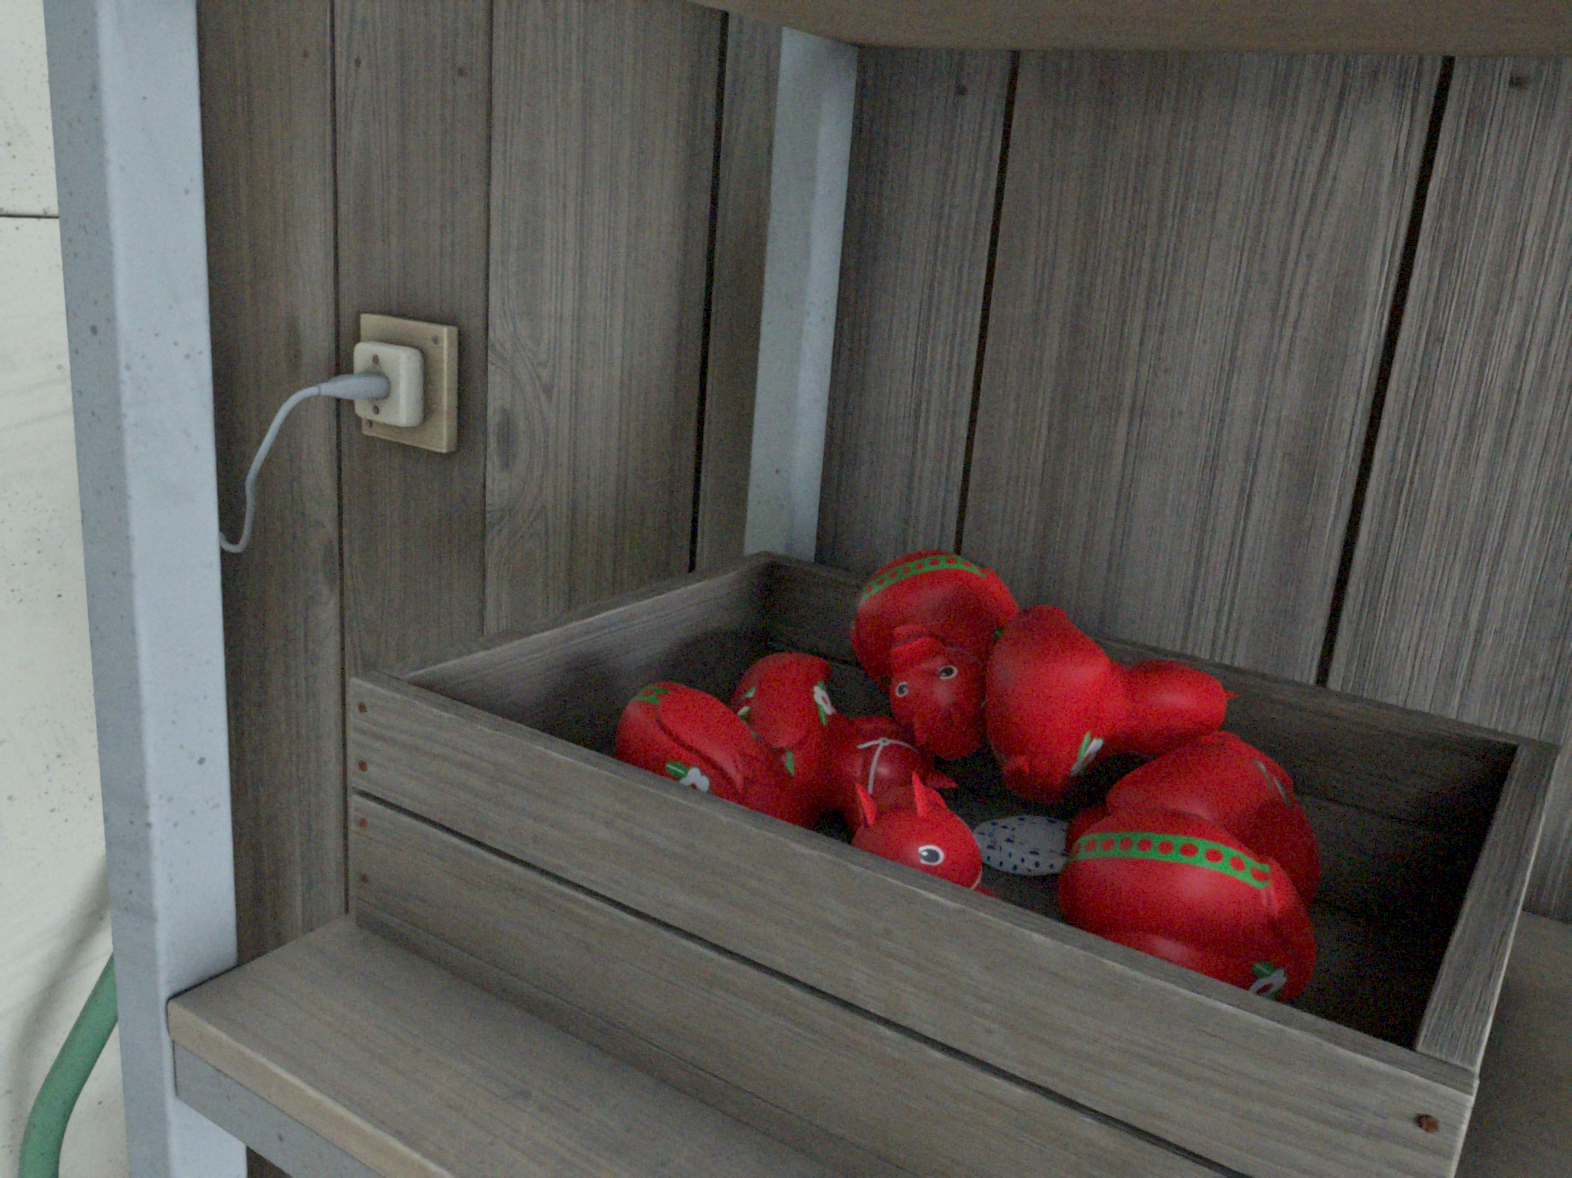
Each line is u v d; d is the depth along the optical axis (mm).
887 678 579
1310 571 619
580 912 428
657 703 482
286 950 478
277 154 949
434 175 878
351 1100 405
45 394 899
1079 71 631
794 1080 391
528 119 820
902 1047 367
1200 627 653
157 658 416
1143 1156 333
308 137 935
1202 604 650
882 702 646
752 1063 399
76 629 954
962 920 348
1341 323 591
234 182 987
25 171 857
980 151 668
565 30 791
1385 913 534
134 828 433
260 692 1090
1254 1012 311
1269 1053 309
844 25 588
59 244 885
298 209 955
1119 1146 336
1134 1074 329
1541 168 541
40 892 976
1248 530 631
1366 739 525
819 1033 383
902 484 730
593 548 861
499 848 443
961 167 675
